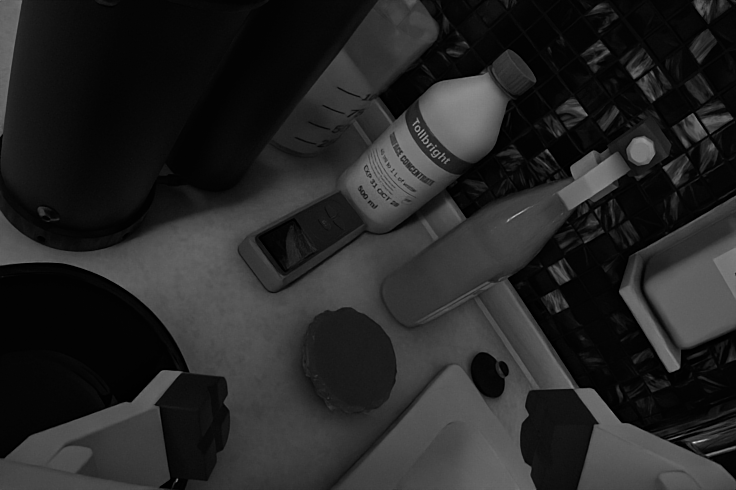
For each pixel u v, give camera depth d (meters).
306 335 0.329
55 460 0.063
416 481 0.446
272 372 0.309
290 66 0.265
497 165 0.466
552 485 0.087
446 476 0.423
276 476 0.273
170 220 0.317
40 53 0.164
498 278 0.349
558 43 0.395
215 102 0.287
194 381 0.095
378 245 0.447
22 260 0.238
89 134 0.193
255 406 0.289
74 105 0.179
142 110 0.192
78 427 0.073
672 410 0.427
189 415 0.085
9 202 0.231
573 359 0.478
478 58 0.443
